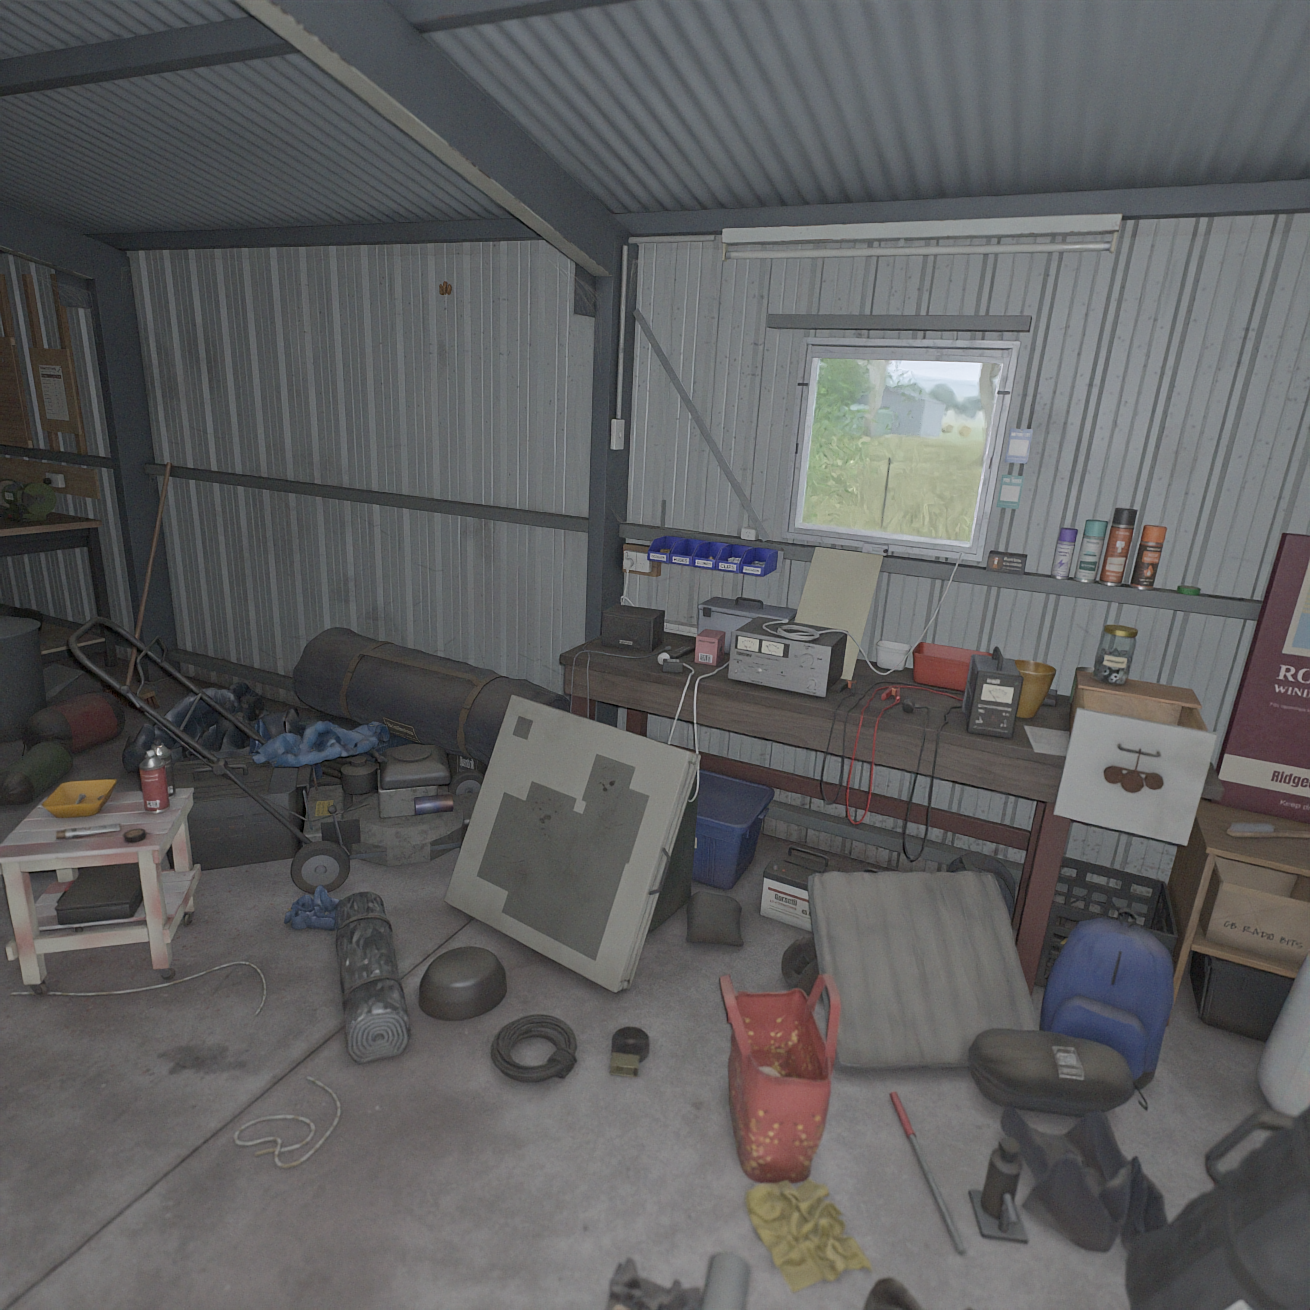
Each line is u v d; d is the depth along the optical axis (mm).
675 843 2803
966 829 2987
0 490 4678
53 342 4774
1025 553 2827
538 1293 1676
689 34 2013
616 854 2577
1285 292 2372
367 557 4137
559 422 3482
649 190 2902
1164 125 2138
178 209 3816
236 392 4249
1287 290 2369
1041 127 2222
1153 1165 2054
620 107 2409
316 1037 2294
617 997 2512
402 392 3814
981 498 2829
